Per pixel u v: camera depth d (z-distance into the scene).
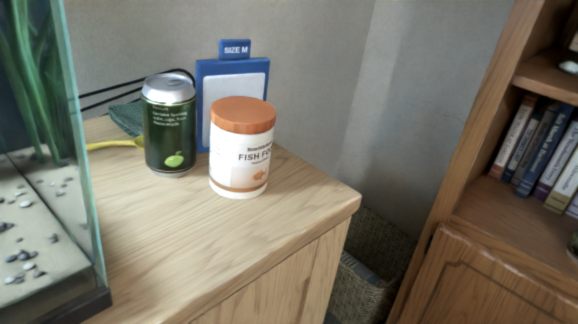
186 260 0.416
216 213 0.483
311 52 1.080
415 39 1.141
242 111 0.478
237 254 0.432
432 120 1.181
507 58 0.650
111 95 0.726
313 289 0.586
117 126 0.626
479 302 0.799
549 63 0.754
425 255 0.855
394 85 1.231
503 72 0.660
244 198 0.511
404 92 1.215
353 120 1.378
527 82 0.657
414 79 1.180
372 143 1.353
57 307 0.328
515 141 0.874
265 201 0.515
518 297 0.741
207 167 0.563
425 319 0.907
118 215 0.459
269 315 0.536
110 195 0.487
